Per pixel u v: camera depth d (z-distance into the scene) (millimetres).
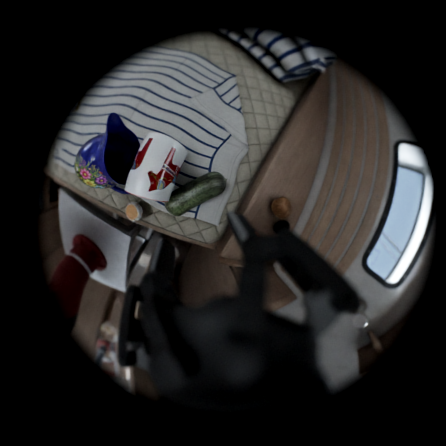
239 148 211
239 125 175
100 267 190
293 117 205
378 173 124
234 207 295
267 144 236
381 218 134
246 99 148
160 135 82
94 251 169
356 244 210
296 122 199
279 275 512
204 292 455
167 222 233
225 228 322
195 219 263
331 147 285
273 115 192
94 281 320
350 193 239
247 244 56
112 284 256
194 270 684
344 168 248
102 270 205
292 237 52
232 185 251
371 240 164
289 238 52
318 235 358
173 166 119
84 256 118
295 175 334
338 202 291
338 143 244
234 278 332
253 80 112
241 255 410
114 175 110
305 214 434
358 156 180
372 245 157
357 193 216
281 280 470
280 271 513
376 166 126
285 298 330
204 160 199
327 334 177
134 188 91
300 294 370
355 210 223
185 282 780
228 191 255
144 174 92
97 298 253
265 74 100
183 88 86
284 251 56
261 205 336
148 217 206
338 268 254
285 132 224
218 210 268
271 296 310
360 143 154
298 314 337
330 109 209
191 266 776
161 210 208
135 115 79
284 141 223
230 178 240
